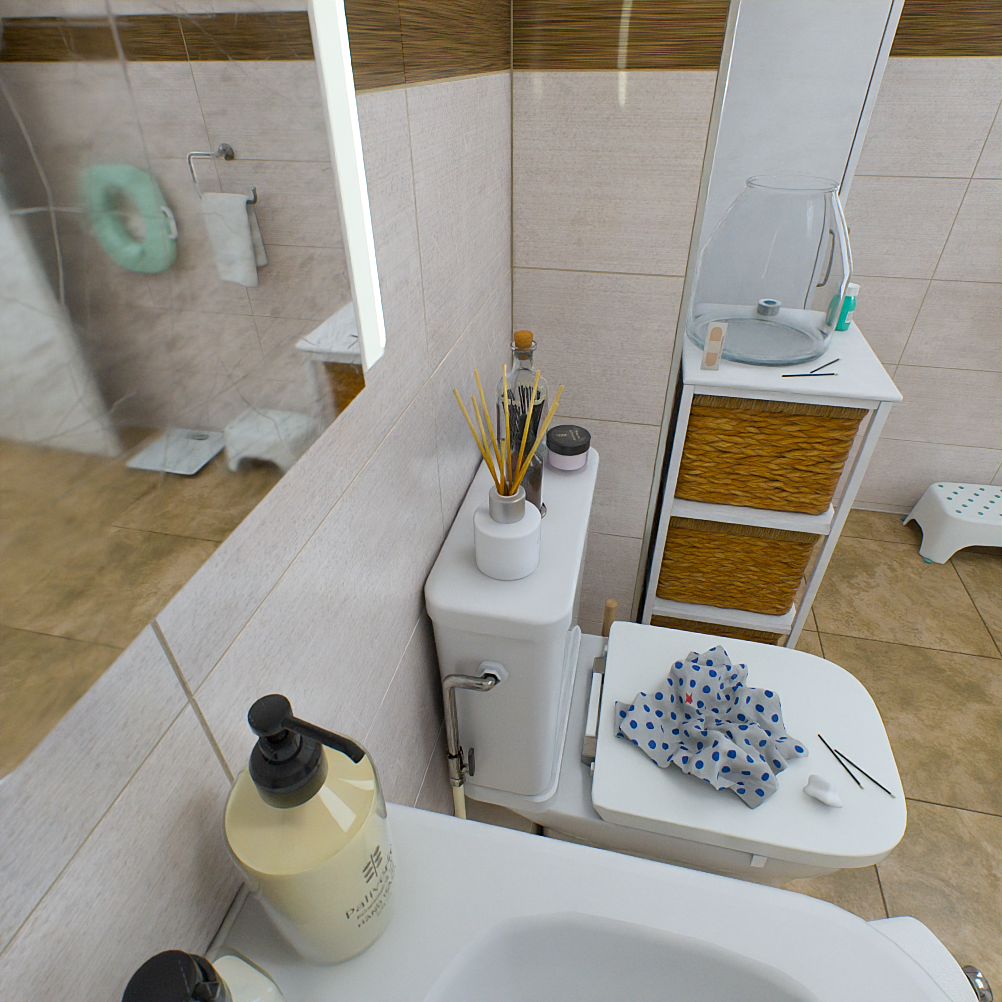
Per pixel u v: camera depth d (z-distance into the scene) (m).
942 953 0.486
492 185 0.787
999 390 1.831
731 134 1.271
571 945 0.387
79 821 0.260
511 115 0.839
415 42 0.500
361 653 0.545
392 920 0.379
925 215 1.621
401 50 0.475
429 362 0.631
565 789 0.913
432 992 0.351
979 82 1.449
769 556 1.183
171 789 0.316
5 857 0.228
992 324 1.735
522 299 0.981
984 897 1.169
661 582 1.276
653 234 0.885
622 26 0.757
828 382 0.961
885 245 1.680
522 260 0.946
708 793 0.862
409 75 0.496
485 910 0.383
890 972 0.356
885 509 2.133
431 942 0.370
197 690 0.329
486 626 0.666
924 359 1.827
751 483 1.098
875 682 1.565
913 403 1.907
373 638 0.569
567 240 0.915
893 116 1.519
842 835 0.816
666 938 0.373
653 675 1.024
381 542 0.560
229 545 0.339
